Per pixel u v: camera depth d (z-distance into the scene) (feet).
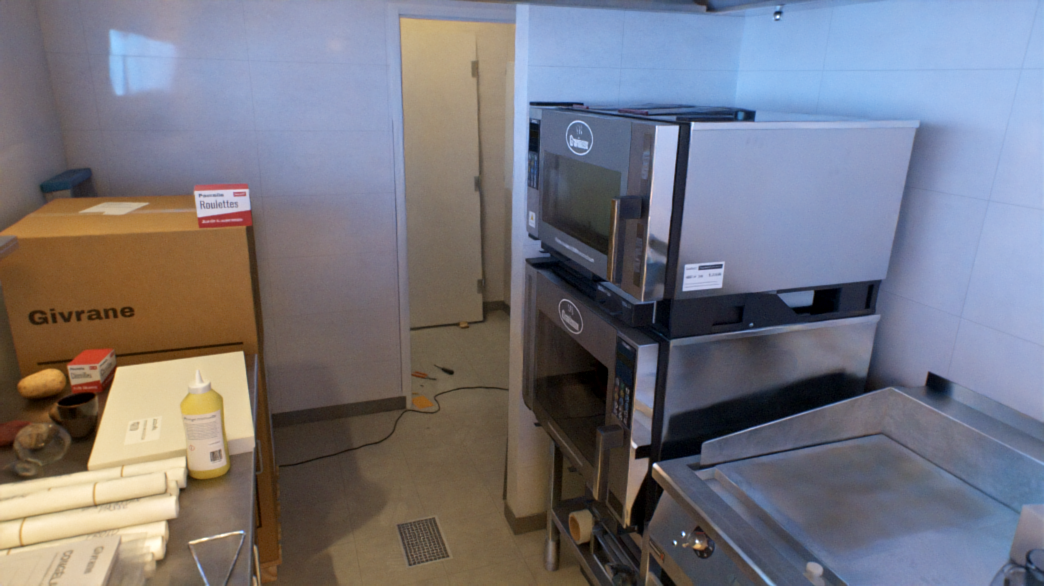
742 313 5.648
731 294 5.234
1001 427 5.369
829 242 5.387
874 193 5.395
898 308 6.279
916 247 6.054
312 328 11.255
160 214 7.341
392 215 11.157
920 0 5.845
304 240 10.796
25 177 7.809
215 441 4.873
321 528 9.019
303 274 10.946
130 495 4.451
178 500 4.694
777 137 4.928
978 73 5.429
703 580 4.789
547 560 8.294
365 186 10.873
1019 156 5.188
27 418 5.745
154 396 5.853
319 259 10.963
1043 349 5.142
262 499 7.781
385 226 11.171
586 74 7.460
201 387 4.761
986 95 5.383
